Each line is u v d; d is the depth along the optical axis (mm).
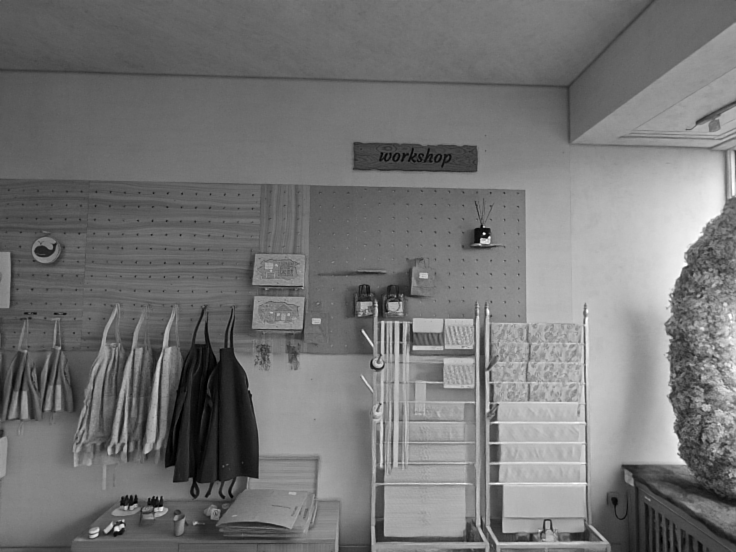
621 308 2840
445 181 2852
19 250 2697
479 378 2782
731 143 2800
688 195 2902
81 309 2688
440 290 2770
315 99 2856
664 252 2873
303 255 2719
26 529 2636
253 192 2768
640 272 2859
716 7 1705
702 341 2461
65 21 2292
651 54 2085
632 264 2861
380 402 2614
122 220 2729
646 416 2803
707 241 2392
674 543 2325
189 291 2717
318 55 2583
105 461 2615
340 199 2783
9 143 2772
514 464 2618
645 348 2830
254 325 2637
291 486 2664
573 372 2670
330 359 2758
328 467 2718
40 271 2694
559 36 2367
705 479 2352
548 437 2650
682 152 2918
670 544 2344
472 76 2804
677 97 2216
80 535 2271
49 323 2677
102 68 2764
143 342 2689
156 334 2694
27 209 2714
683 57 1876
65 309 2685
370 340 2736
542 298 2827
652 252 2870
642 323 2839
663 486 2434
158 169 2794
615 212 2878
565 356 2679
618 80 2351
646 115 2436
